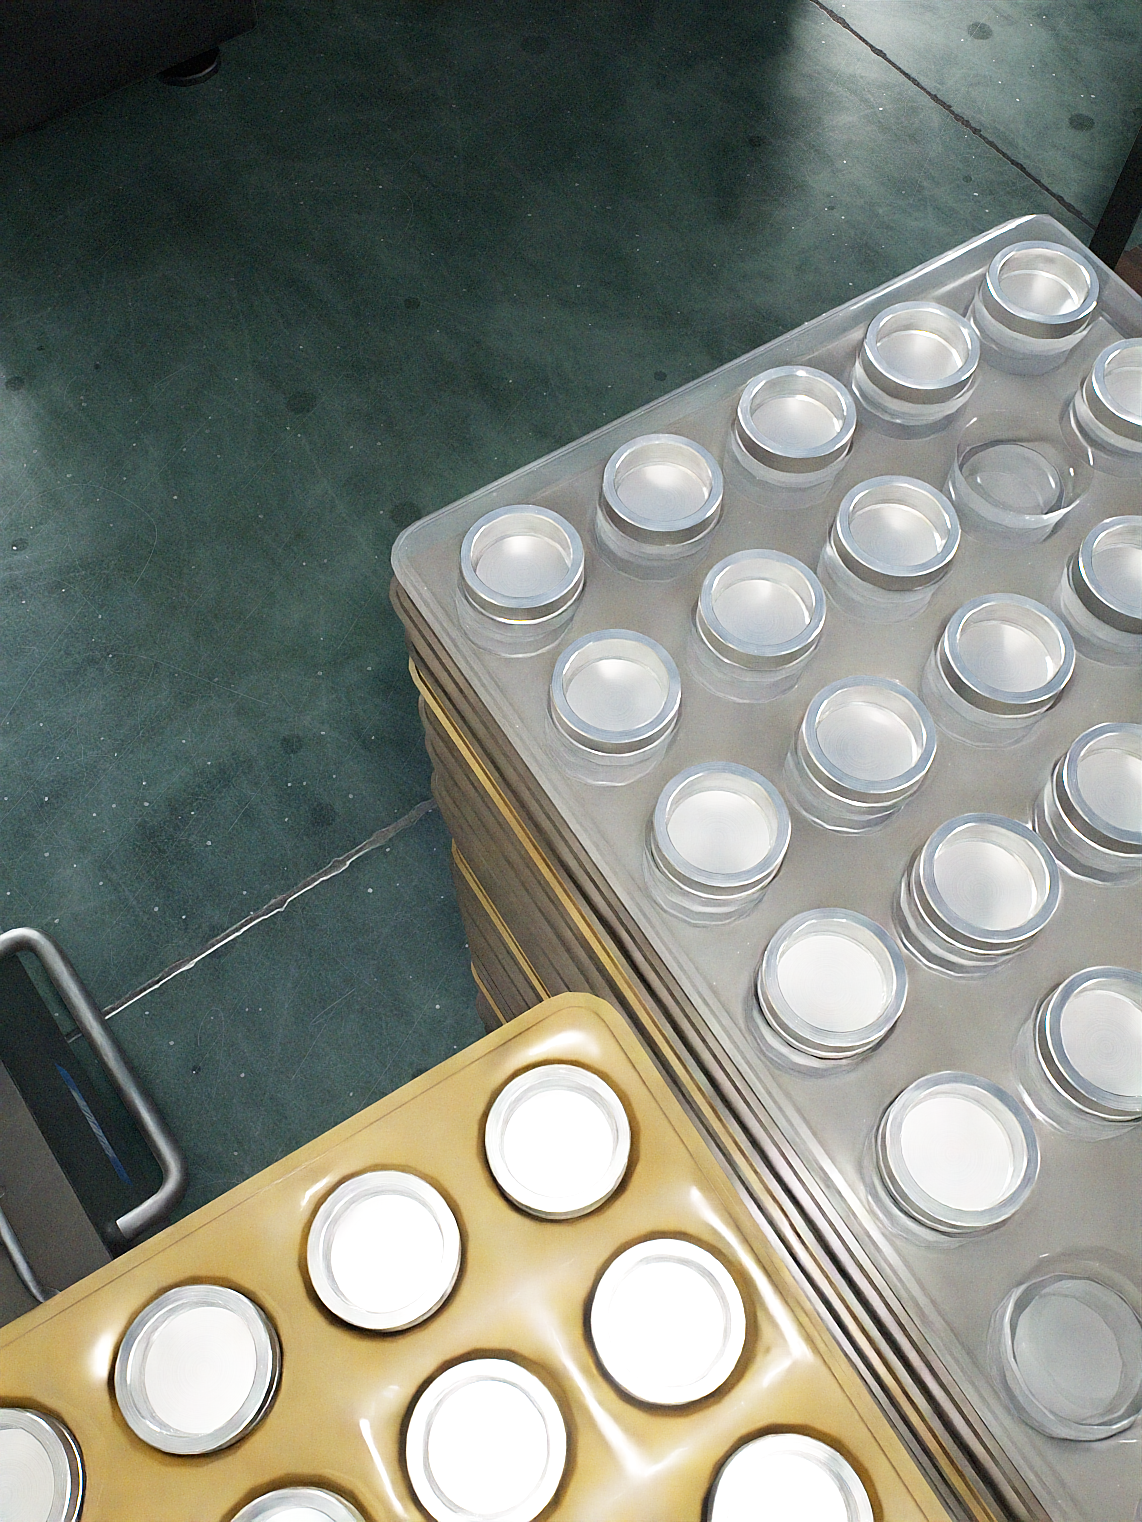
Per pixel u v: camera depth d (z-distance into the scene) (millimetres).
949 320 492
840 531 451
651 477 474
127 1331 360
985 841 415
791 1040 387
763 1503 352
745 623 449
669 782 411
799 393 488
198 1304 372
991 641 446
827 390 480
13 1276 774
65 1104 933
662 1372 366
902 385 479
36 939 932
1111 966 386
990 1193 370
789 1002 393
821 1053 385
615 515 456
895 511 468
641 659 439
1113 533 455
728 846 414
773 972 385
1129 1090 383
